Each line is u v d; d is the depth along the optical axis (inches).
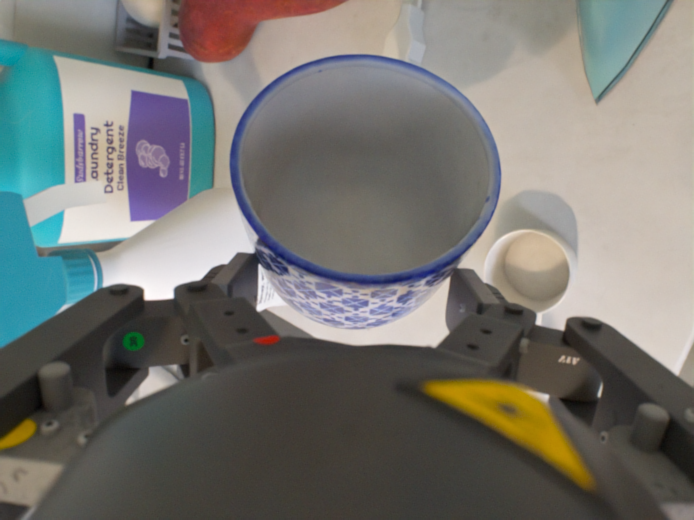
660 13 10.05
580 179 11.71
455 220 7.19
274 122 6.51
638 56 10.43
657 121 10.58
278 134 6.81
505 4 12.21
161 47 17.97
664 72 10.38
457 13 13.00
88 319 4.04
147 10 18.00
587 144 11.51
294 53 16.60
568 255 10.97
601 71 10.12
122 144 16.39
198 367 4.11
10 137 14.09
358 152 8.11
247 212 5.34
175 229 12.55
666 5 9.97
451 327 6.40
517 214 12.74
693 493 2.91
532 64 12.02
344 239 8.26
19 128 14.24
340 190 8.42
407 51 13.11
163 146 17.66
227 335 3.52
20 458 2.80
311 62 6.23
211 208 13.27
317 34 15.91
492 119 12.81
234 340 3.45
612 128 11.14
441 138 6.92
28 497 2.88
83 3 18.47
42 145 14.53
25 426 3.07
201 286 4.85
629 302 11.39
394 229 8.29
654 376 3.76
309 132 7.35
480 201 6.00
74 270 10.53
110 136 16.00
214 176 19.99
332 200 8.40
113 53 20.06
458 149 6.69
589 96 11.34
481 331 3.96
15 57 14.65
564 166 11.89
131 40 20.46
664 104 10.46
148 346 4.72
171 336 4.77
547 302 12.10
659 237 10.85
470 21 12.81
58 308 10.35
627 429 3.54
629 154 11.00
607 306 11.70
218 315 3.85
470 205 6.49
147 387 23.80
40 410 3.26
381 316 6.42
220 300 4.16
